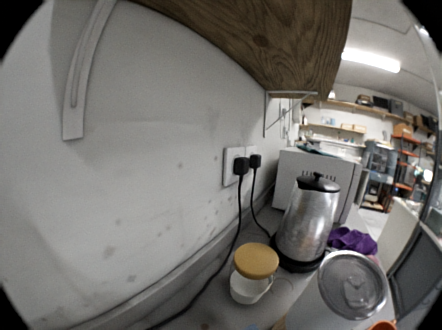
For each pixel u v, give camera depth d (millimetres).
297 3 63
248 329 76
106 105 97
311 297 76
